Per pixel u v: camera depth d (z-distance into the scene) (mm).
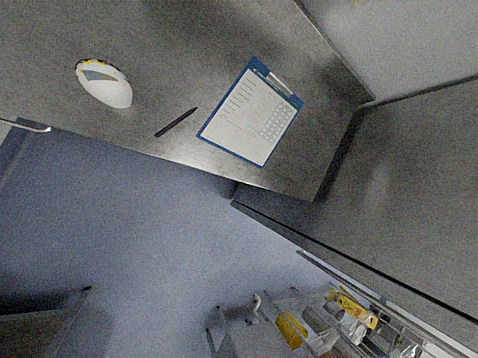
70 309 879
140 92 307
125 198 1055
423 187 407
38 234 893
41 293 943
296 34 428
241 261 1615
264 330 1429
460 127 400
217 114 378
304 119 516
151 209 1140
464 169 365
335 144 614
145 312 1251
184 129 355
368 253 439
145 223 1138
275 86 439
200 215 1321
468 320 287
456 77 453
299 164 542
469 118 394
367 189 510
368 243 448
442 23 349
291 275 2043
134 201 1082
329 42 430
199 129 370
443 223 356
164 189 1157
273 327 1489
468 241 320
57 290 975
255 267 1721
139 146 321
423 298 336
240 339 1284
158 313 1303
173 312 1364
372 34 405
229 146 407
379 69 492
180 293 1362
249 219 1567
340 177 603
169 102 332
